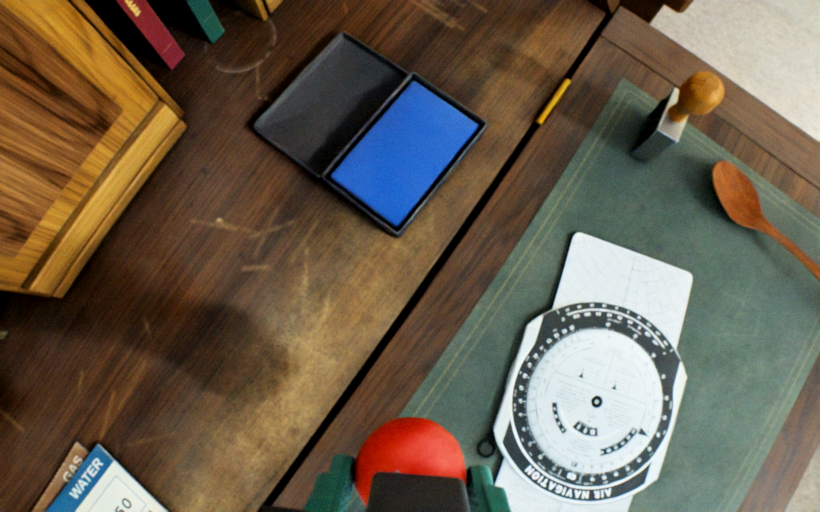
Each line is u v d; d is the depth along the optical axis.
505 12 0.398
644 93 0.384
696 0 1.252
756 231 0.363
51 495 0.330
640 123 0.379
